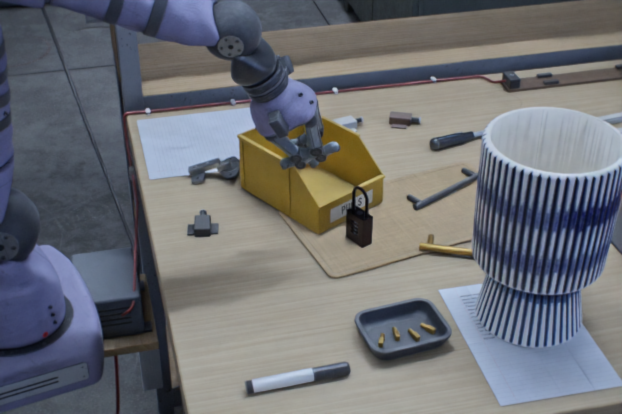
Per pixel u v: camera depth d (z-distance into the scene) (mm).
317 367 1292
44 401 2495
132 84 1881
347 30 2151
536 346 1345
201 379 1299
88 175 3363
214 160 1687
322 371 1288
